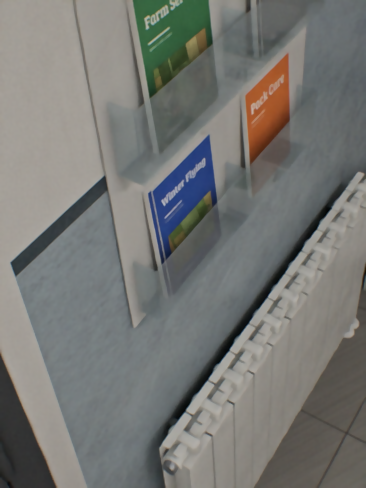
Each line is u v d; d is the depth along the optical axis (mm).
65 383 971
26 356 865
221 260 1299
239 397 1375
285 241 1588
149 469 1370
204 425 1319
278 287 1508
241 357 1402
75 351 963
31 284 820
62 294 884
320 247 1592
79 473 1110
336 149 1670
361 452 1983
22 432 925
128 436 1224
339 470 1949
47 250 823
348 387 2135
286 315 1498
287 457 1986
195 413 1341
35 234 793
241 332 1553
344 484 1920
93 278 934
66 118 766
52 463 1023
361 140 1832
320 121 1497
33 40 680
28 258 798
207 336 1380
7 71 665
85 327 962
